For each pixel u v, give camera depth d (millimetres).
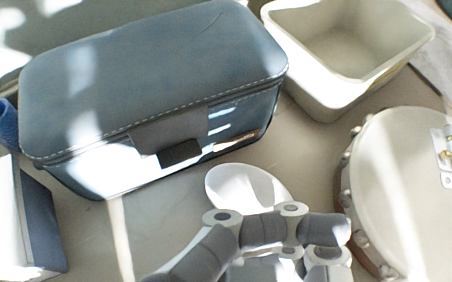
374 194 237
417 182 243
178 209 279
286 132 325
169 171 280
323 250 161
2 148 306
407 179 244
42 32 275
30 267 181
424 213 228
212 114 226
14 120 271
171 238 265
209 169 301
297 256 167
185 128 216
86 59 219
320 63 257
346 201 243
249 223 155
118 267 249
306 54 265
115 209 276
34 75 209
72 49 224
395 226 223
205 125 224
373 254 224
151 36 232
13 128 272
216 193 257
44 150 178
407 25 329
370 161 253
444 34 431
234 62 217
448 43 418
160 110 197
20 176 224
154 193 286
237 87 210
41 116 189
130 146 217
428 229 221
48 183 287
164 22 240
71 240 258
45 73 211
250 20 243
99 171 227
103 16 304
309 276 147
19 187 210
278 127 328
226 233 144
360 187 240
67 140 182
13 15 241
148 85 204
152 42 230
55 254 230
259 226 154
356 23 395
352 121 336
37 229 218
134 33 233
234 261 164
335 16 388
